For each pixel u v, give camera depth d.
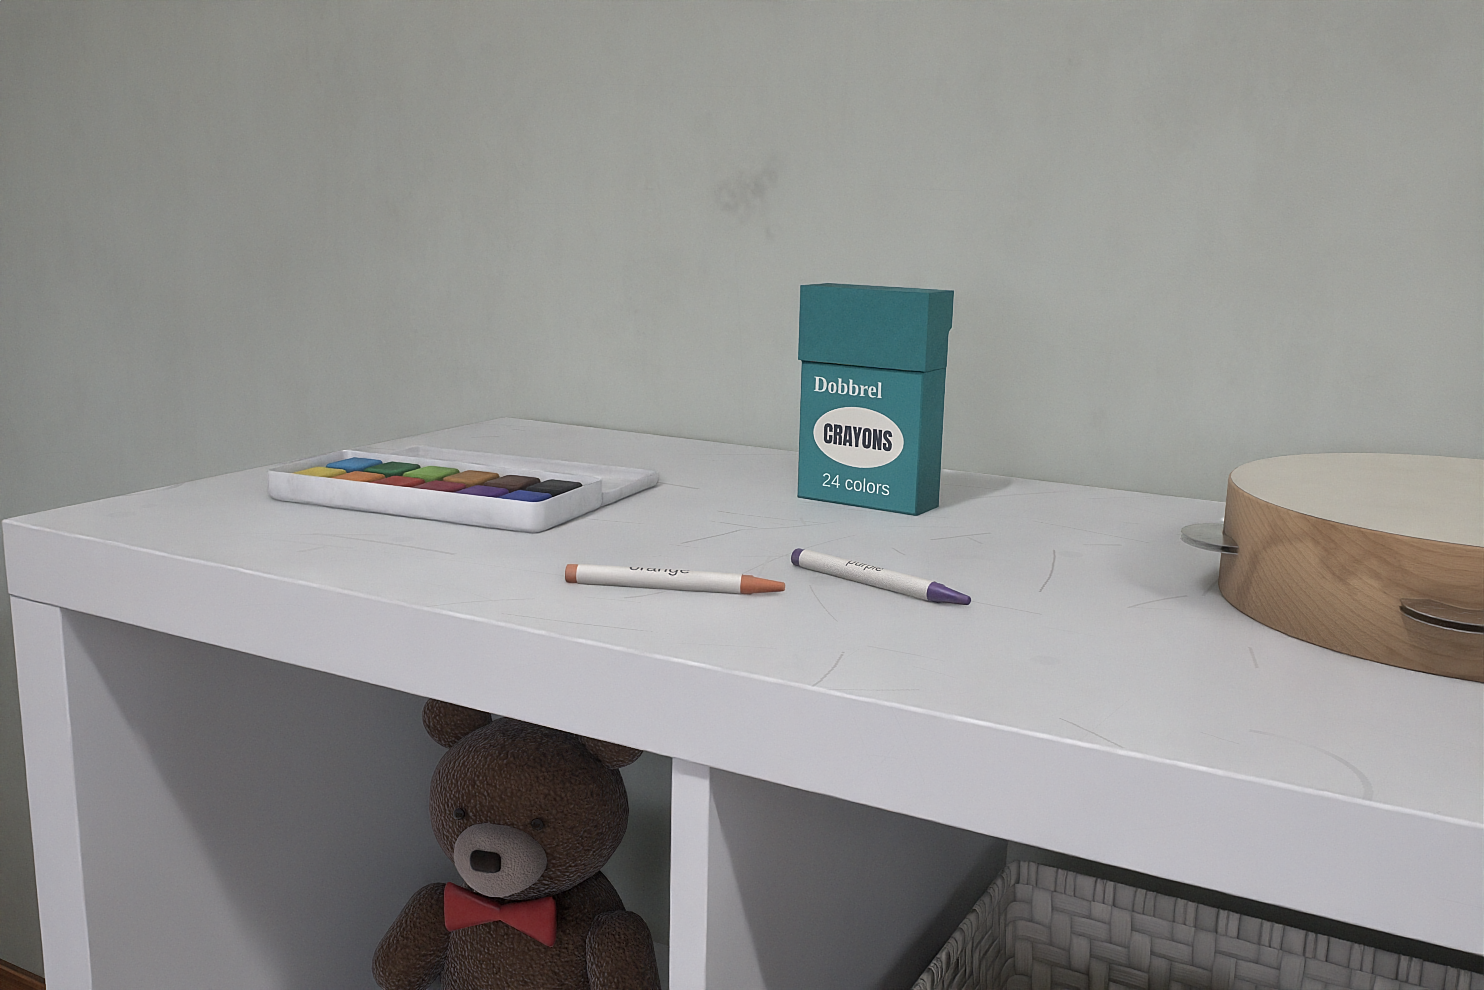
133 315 1.217
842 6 0.853
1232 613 0.554
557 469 0.797
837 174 0.874
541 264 0.996
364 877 0.866
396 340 1.075
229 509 0.693
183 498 0.715
